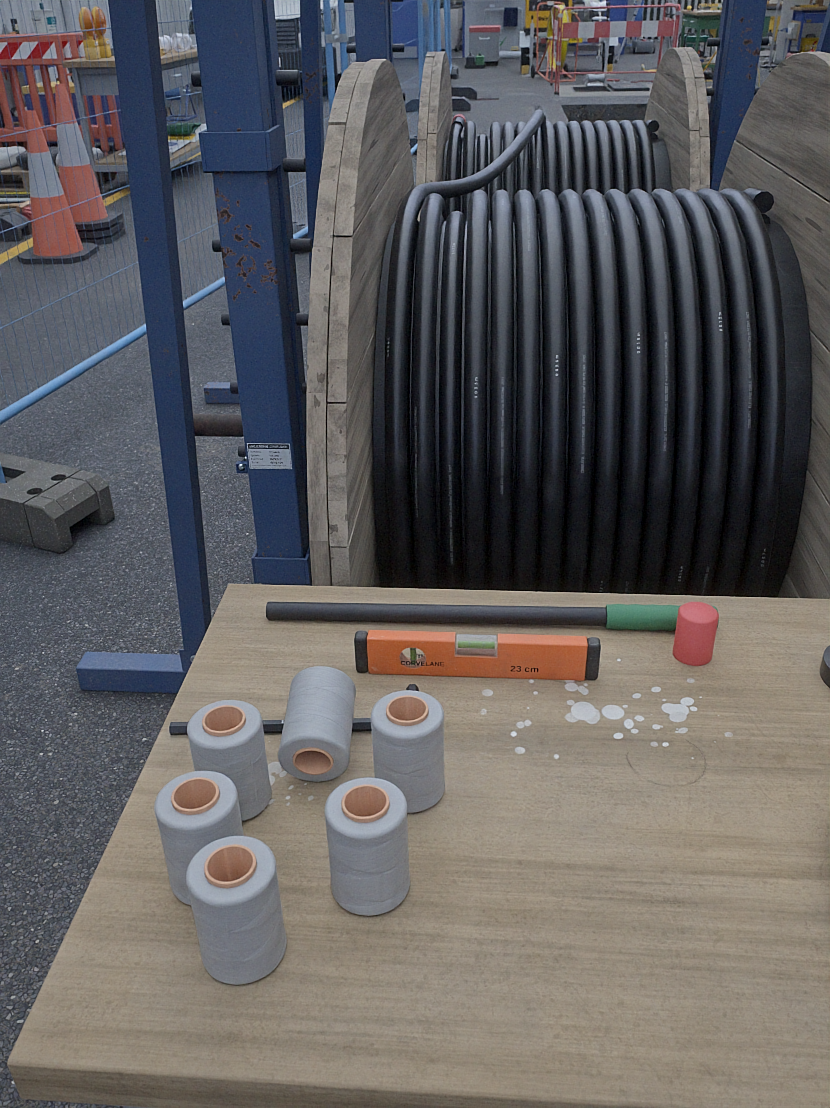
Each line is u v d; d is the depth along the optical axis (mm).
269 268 1408
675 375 1289
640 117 11777
